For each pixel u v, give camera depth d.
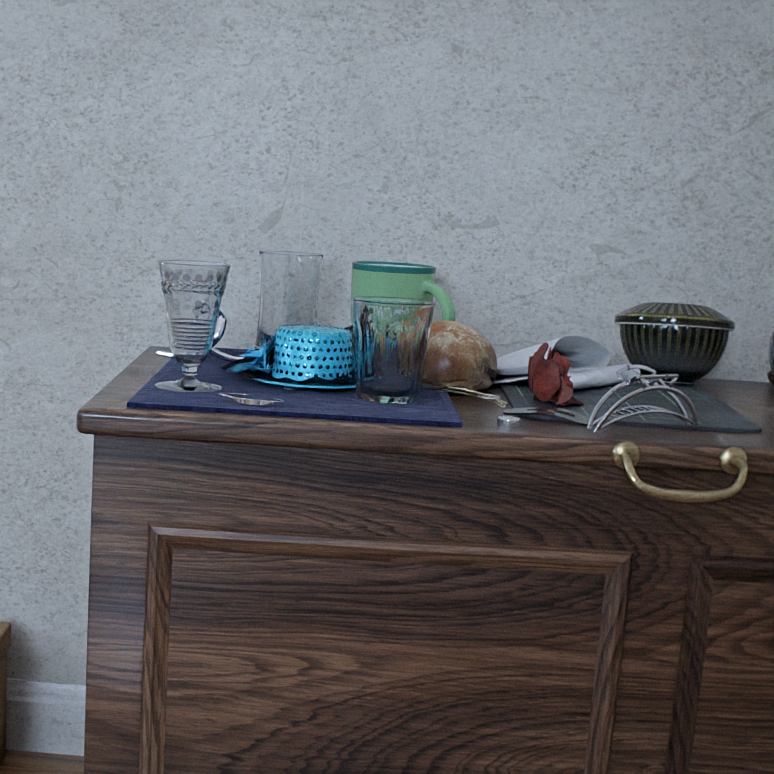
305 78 1.599
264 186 1.620
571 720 1.202
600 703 1.194
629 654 1.190
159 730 1.224
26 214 1.642
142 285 1.645
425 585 1.193
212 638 1.211
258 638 1.209
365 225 1.619
